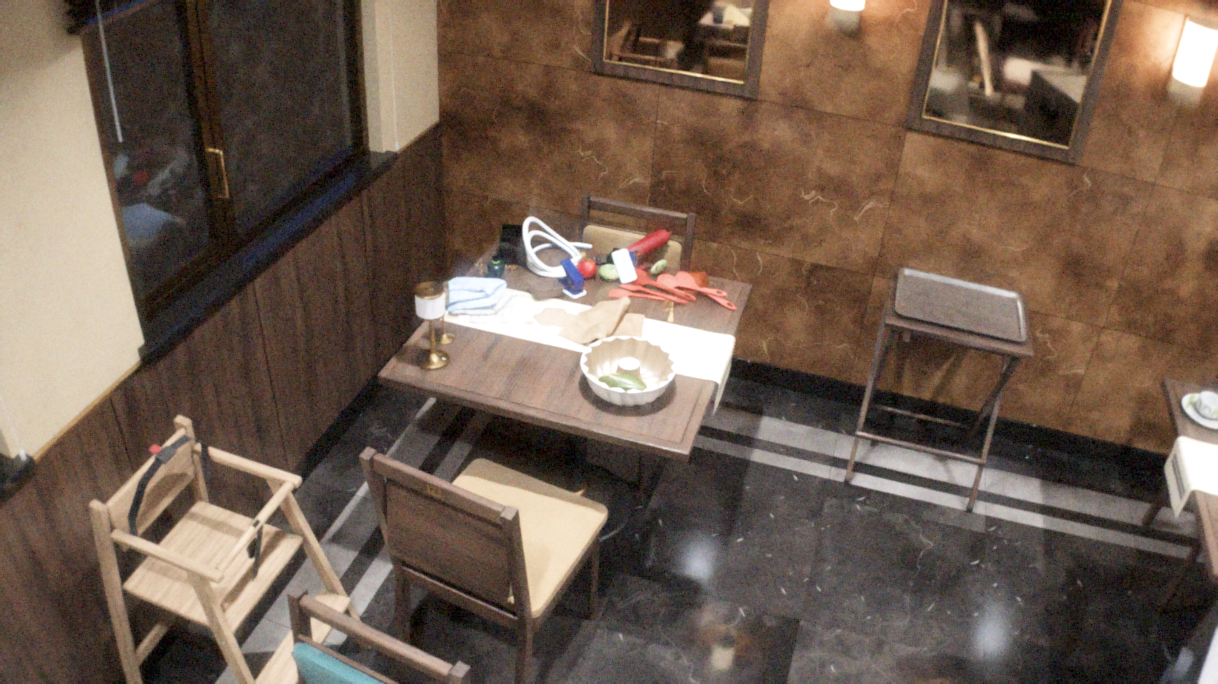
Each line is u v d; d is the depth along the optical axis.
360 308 3.416
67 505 2.092
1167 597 2.915
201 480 2.444
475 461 2.742
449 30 3.496
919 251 3.425
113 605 2.196
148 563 2.264
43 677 2.066
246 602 2.201
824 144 3.317
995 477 3.530
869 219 3.418
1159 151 2.947
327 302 3.173
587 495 3.248
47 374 1.972
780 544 3.184
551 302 2.957
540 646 2.769
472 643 2.757
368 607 2.833
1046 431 3.647
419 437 3.513
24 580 1.969
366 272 3.401
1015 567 3.139
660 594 2.971
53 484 2.032
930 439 3.700
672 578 3.030
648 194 3.633
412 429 3.547
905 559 3.153
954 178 3.236
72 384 2.062
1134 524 3.338
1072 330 3.399
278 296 2.867
